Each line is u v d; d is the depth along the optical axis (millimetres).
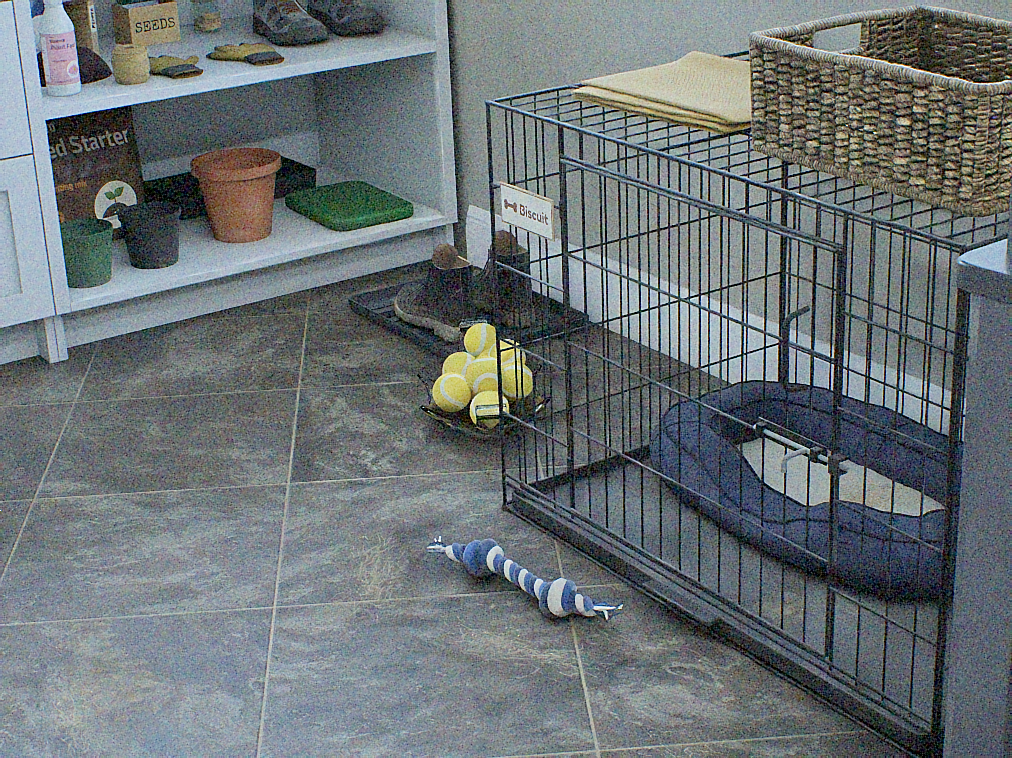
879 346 2892
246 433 3088
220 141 4140
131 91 3372
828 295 2964
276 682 2321
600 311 3506
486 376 3013
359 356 3413
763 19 2932
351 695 2285
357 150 4134
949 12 2254
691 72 2557
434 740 2182
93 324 3537
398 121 3942
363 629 2441
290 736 2202
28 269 3339
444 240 3900
